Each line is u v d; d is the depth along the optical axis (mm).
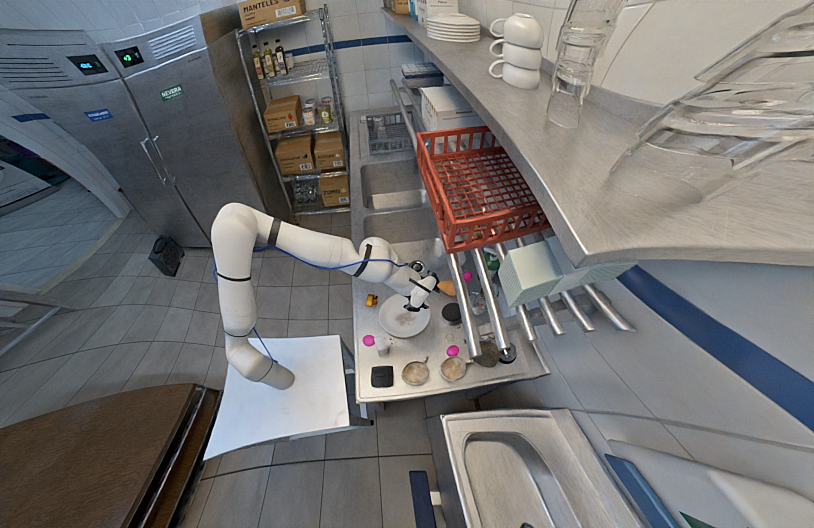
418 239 1561
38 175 3832
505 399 907
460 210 697
